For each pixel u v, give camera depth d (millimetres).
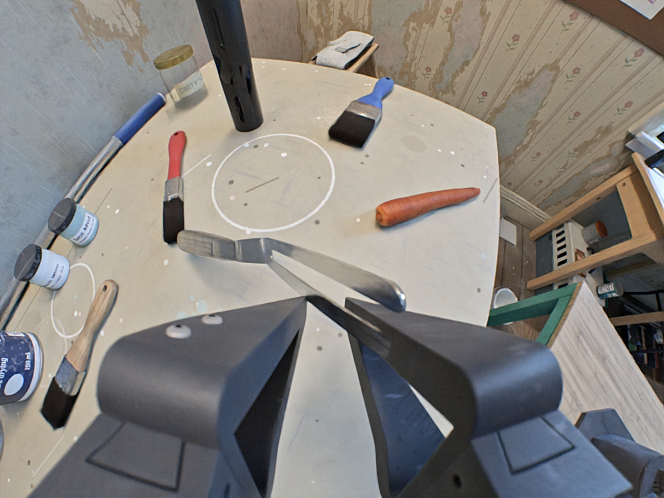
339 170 299
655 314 622
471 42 569
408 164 308
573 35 372
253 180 292
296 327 73
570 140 642
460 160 319
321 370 214
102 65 246
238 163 303
